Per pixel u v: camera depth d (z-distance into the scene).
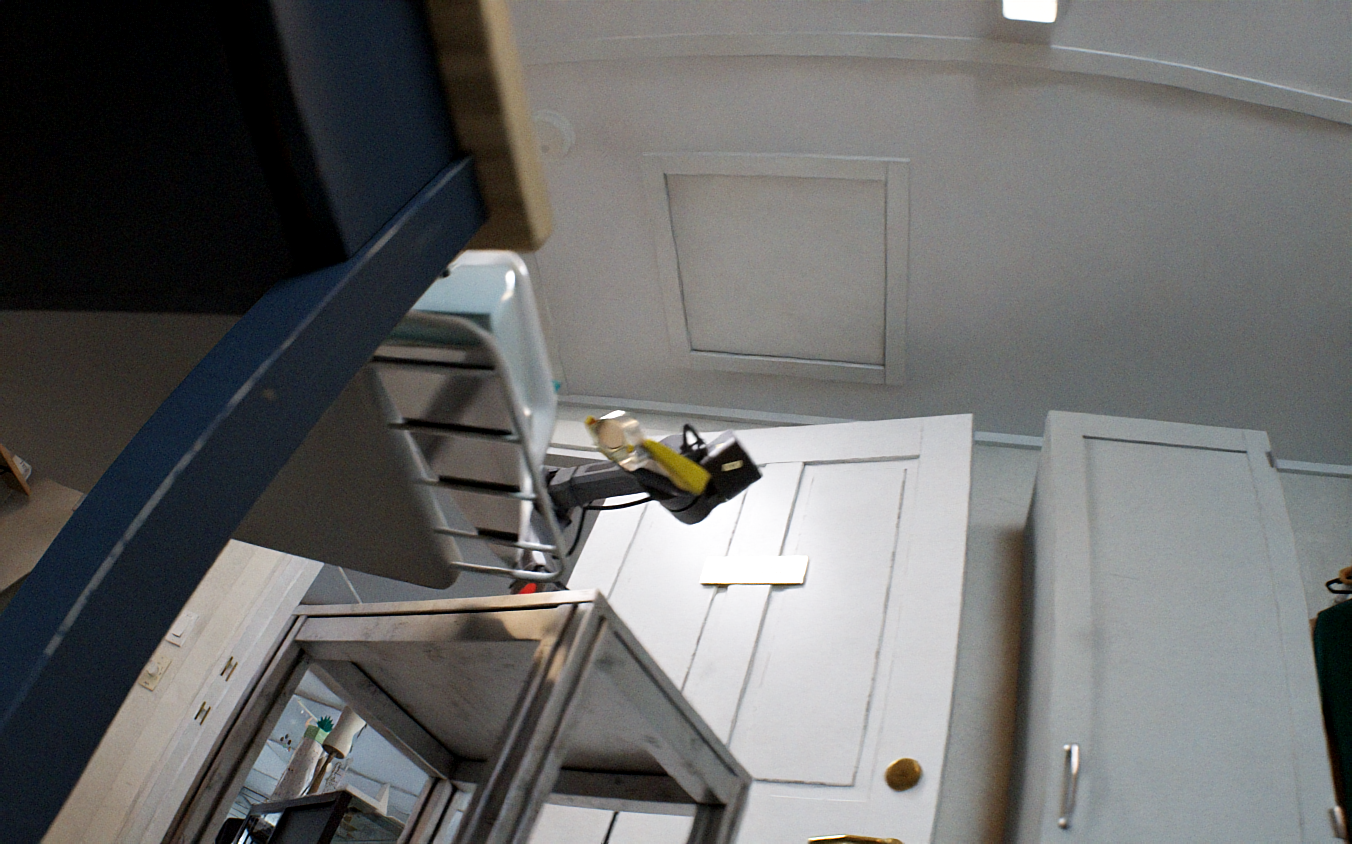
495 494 0.689
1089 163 1.667
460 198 0.469
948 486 1.752
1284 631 1.182
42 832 0.210
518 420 0.623
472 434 0.651
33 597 0.243
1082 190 1.712
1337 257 1.546
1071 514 1.484
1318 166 1.438
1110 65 1.499
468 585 3.463
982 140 1.719
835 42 1.666
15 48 0.358
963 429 1.867
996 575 1.884
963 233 1.876
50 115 0.385
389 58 0.399
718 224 2.045
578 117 1.962
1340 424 1.811
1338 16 1.221
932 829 1.194
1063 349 1.985
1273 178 1.508
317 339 0.366
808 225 1.977
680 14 1.729
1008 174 1.749
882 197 1.875
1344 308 1.614
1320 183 1.460
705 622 1.705
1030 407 2.125
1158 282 1.784
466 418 0.648
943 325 2.050
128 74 0.352
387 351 0.625
